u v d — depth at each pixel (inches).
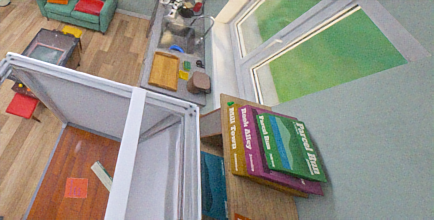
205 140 39.20
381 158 17.72
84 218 39.12
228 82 53.20
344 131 21.11
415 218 14.96
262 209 23.06
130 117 15.29
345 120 21.31
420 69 16.95
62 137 48.74
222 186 33.37
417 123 16.23
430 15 17.29
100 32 121.34
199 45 70.21
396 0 19.97
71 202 40.65
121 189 12.30
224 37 64.36
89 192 41.86
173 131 21.06
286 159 20.86
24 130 82.22
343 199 19.53
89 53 110.27
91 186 42.55
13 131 81.77
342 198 19.63
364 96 20.27
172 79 60.21
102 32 121.42
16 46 111.33
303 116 26.17
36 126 83.48
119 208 11.70
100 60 107.43
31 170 73.15
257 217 22.56
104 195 41.63
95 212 39.79
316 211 21.52
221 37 64.30
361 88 20.73
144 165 30.34
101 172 44.26
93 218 39.18
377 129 18.55
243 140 25.46
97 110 29.69
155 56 65.78
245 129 25.65
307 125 25.28
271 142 22.23
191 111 16.47
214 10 71.47
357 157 19.41
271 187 23.83
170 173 18.65
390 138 17.53
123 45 115.22
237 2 60.59
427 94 16.15
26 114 69.23
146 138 32.60
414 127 16.33
